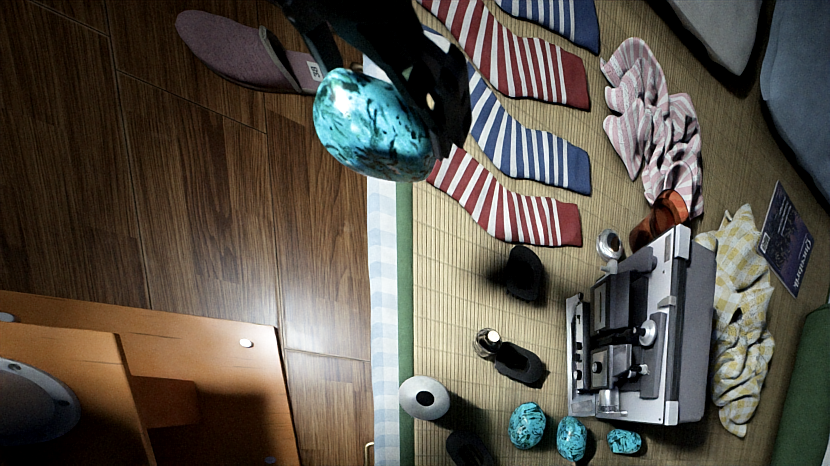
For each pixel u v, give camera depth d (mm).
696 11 541
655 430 783
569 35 488
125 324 592
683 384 486
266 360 704
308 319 736
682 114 563
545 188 522
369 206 415
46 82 510
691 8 537
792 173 873
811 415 998
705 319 486
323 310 747
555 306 573
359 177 735
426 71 222
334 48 233
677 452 846
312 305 735
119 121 552
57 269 549
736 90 703
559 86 495
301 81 646
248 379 695
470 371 516
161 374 627
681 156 607
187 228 615
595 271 603
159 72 564
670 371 456
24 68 498
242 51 578
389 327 448
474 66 437
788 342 1044
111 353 429
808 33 675
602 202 582
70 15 510
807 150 790
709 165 704
